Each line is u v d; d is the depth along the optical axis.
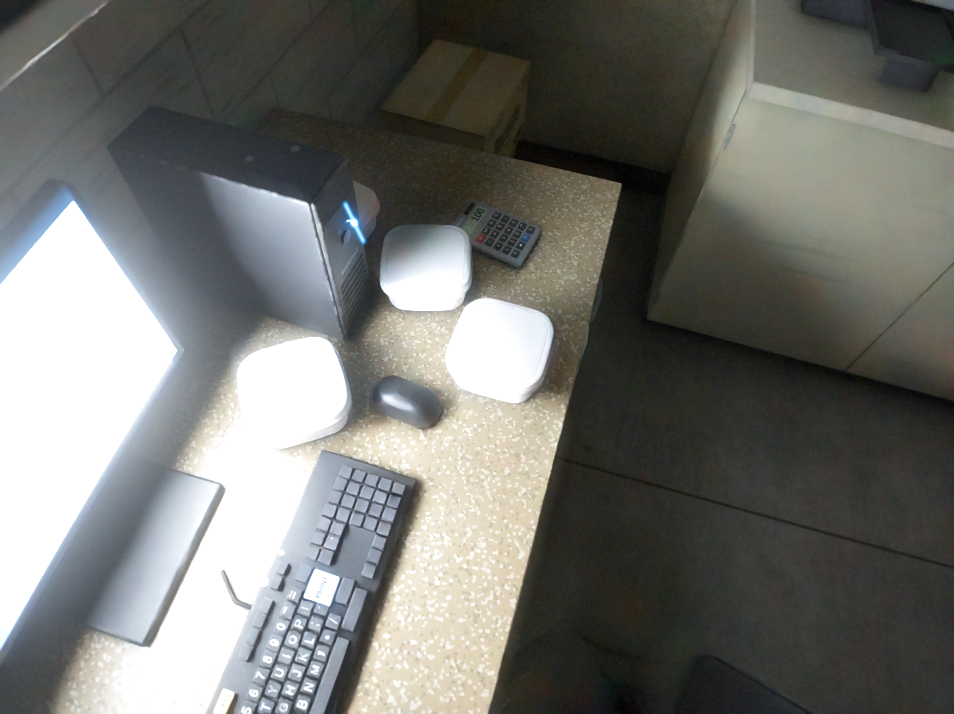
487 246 1.048
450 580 0.763
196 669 0.694
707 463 1.658
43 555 0.617
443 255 0.962
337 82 1.519
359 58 1.601
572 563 1.501
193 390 0.895
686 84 1.853
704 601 1.459
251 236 0.797
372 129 1.234
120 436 0.705
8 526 0.562
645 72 1.862
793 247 1.413
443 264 0.952
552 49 1.890
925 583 1.491
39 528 0.604
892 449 1.697
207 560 0.763
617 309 1.934
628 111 1.991
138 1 0.841
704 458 1.666
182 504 0.787
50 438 0.594
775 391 1.790
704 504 1.594
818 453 1.684
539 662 1.376
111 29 0.810
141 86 0.897
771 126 1.185
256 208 0.742
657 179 2.175
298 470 0.834
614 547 1.526
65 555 0.744
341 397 0.821
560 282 1.031
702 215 1.419
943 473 1.660
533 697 1.336
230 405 0.884
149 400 0.748
